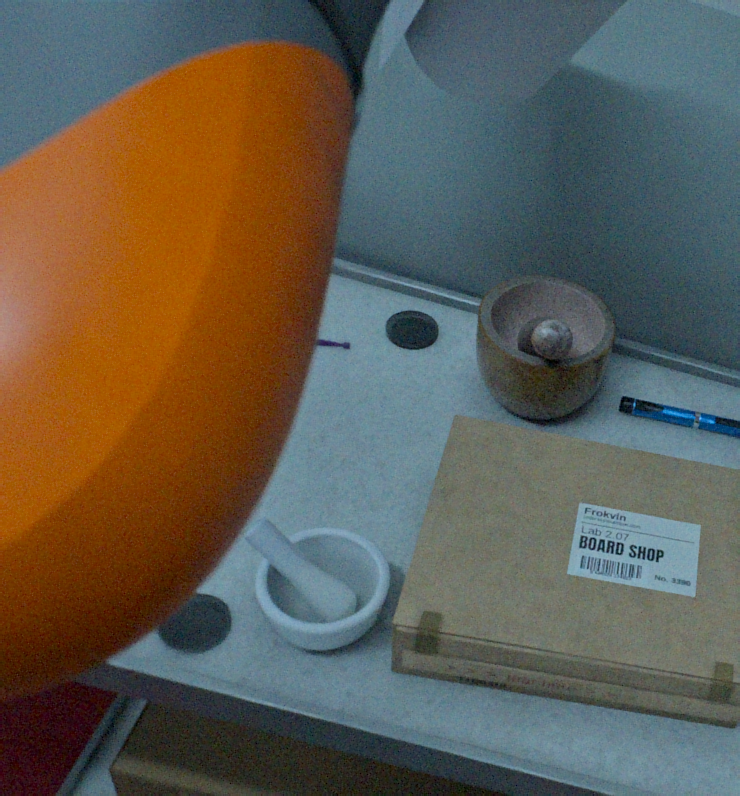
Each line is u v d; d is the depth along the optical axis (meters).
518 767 0.836
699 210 1.146
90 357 0.223
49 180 0.226
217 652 0.860
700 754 0.892
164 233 0.235
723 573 0.931
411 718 0.859
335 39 0.293
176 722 1.222
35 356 0.217
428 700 0.872
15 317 0.217
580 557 0.909
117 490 0.227
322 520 0.963
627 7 1.012
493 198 1.186
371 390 1.075
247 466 0.260
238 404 0.251
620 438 1.104
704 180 1.121
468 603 0.857
